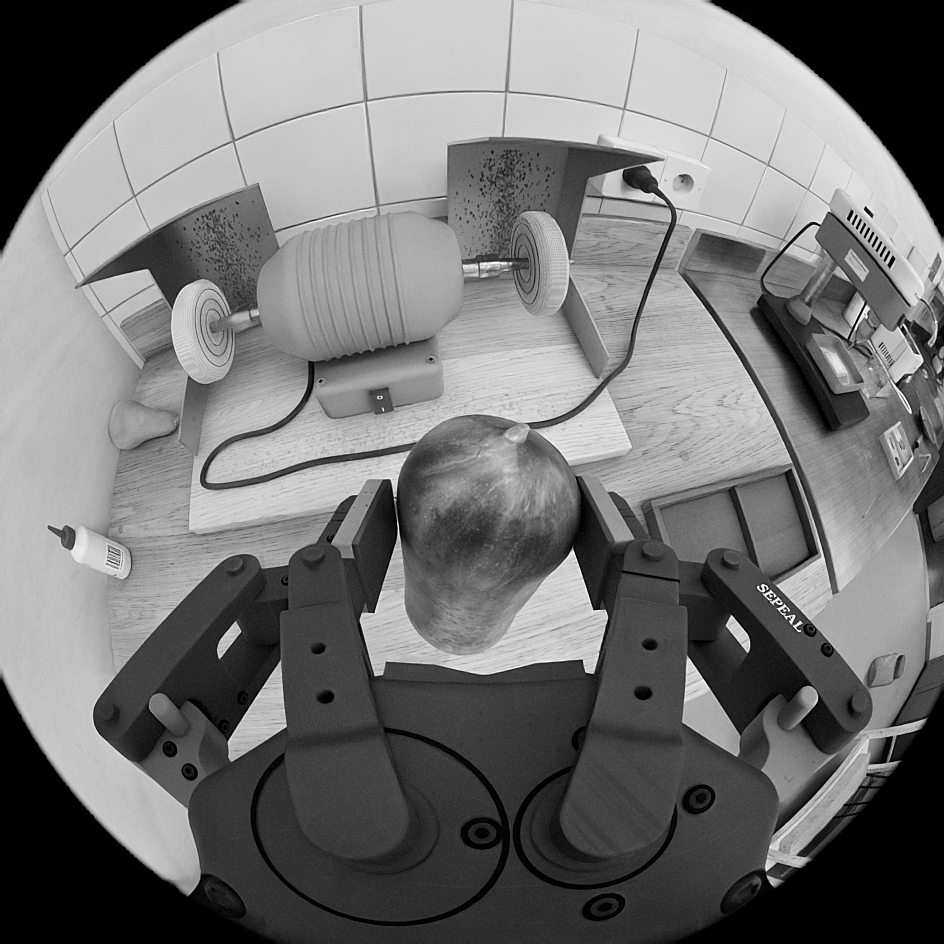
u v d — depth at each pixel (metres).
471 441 0.093
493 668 0.293
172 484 0.350
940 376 0.718
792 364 0.468
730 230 0.469
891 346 0.479
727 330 0.487
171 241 0.257
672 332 0.466
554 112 0.292
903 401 0.484
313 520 0.343
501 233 0.392
